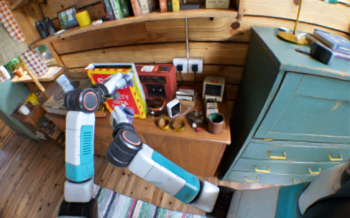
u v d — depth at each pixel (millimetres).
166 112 774
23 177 1301
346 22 396
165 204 1065
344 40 331
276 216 159
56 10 710
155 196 1119
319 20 458
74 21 690
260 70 501
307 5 438
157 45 796
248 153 711
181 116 740
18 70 1126
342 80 292
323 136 478
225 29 645
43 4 680
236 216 237
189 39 729
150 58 872
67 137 321
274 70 384
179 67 812
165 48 799
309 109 411
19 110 1191
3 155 1562
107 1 504
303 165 695
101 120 792
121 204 1087
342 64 302
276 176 873
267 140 596
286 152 632
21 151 1594
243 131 684
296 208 134
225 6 452
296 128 494
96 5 670
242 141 682
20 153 1569
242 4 391
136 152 306
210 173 963
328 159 597
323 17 440
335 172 115
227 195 315
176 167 344
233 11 424
